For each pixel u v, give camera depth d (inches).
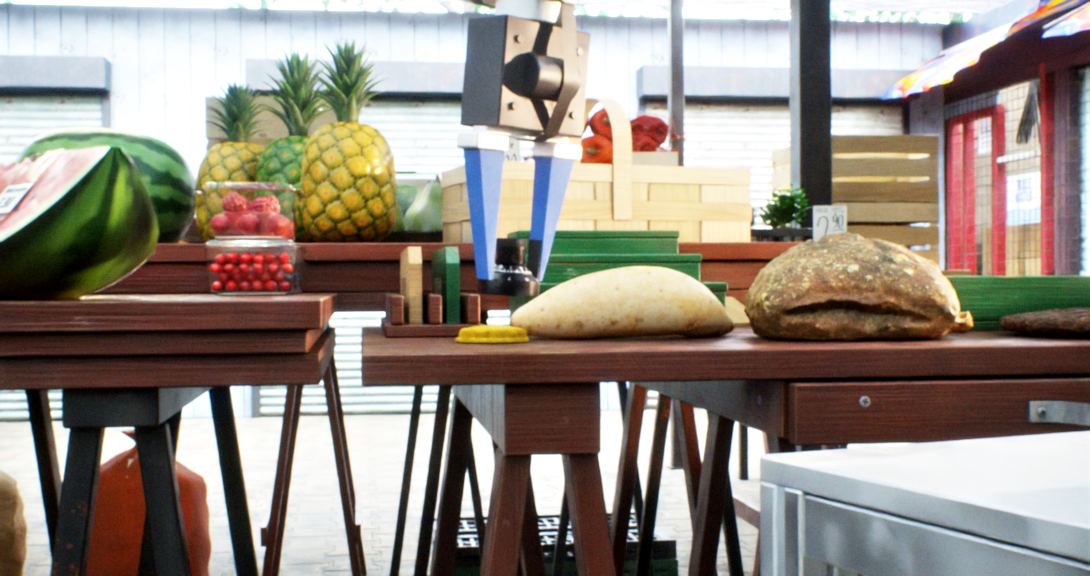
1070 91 268.38
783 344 38.04
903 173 167.50
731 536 85.86
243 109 71.30
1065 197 269.27
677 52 214.53
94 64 290.81
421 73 300.41
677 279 41.70
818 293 39.53
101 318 33.59
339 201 60.80
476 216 35.38
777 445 61.22
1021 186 292.92
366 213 61.12
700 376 35.62
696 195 61.87
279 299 34.25
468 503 183.15
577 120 36.61
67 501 35.65
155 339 34.12
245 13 302.75
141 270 56.21
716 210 62.21
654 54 315.62
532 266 37.10
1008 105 325.63
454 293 45.04
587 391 35.77
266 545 118.01
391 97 307.38
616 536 79.31
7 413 295.57
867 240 41.42
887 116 322.17
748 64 318.74
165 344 34.16
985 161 324.97
